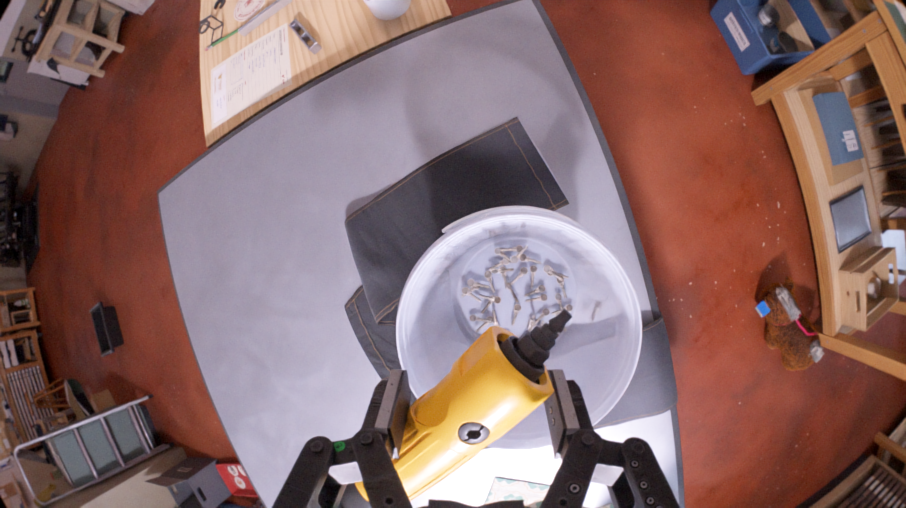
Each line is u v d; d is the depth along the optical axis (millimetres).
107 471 1259
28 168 2278
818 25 777
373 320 456
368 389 467
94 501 915
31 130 1872
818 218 905
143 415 1774
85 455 1112
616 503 100
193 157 1581
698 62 1118
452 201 423
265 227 483
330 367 476
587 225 404
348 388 473
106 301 1863
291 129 467
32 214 2268
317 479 96
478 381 128
